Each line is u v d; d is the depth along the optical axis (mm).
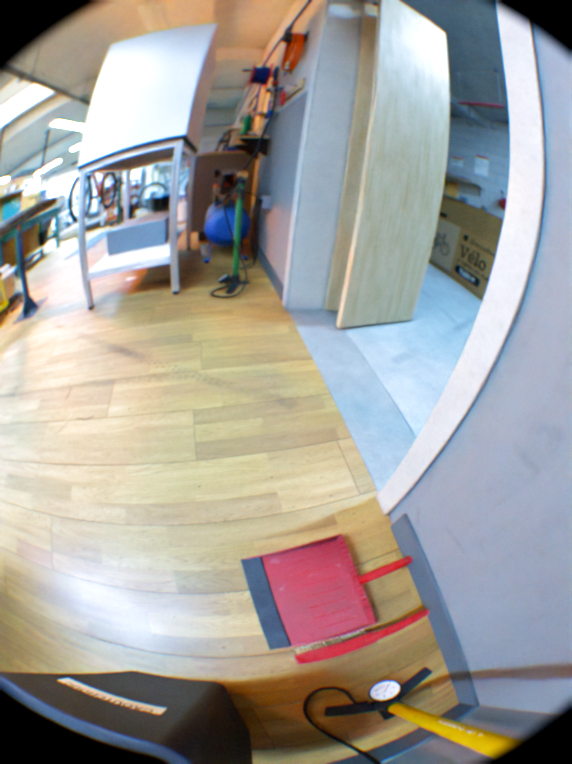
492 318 296
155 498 577
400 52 268
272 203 1386
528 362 252
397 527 552
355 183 916
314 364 1023
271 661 304
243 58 1153
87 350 957
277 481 668
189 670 240
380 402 912
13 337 980
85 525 456
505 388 297
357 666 290
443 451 434
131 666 186
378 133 641
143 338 1048
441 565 399
